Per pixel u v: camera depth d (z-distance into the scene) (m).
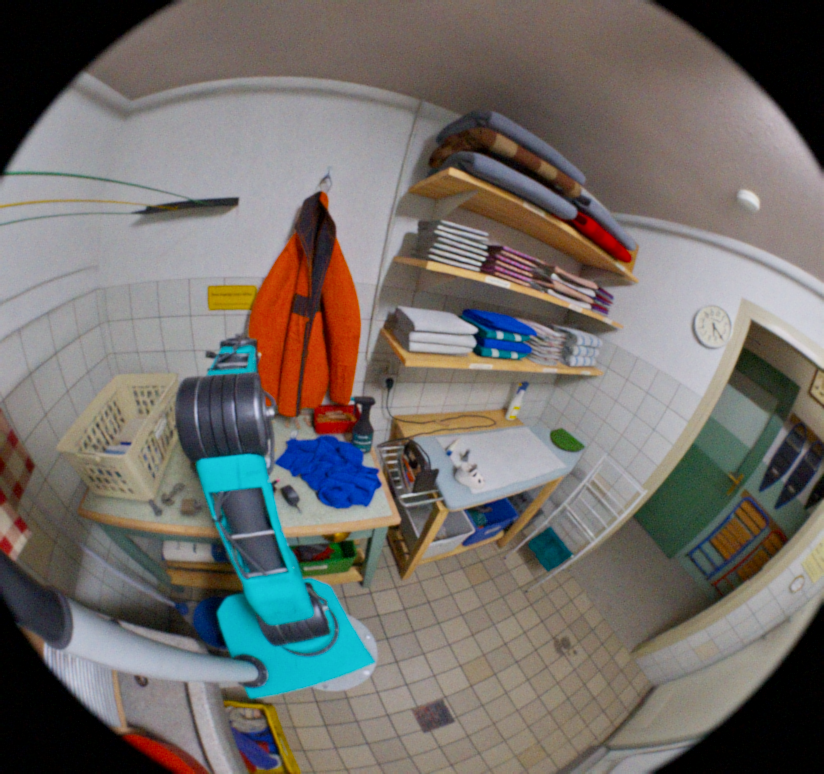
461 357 0.936
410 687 0.674
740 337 0.553
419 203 0.849
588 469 1.411
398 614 1.070
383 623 1.006
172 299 0.689
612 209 1.061
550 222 0.719
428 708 0.560
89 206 0.264
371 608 1.077
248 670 0.214
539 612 1.107
